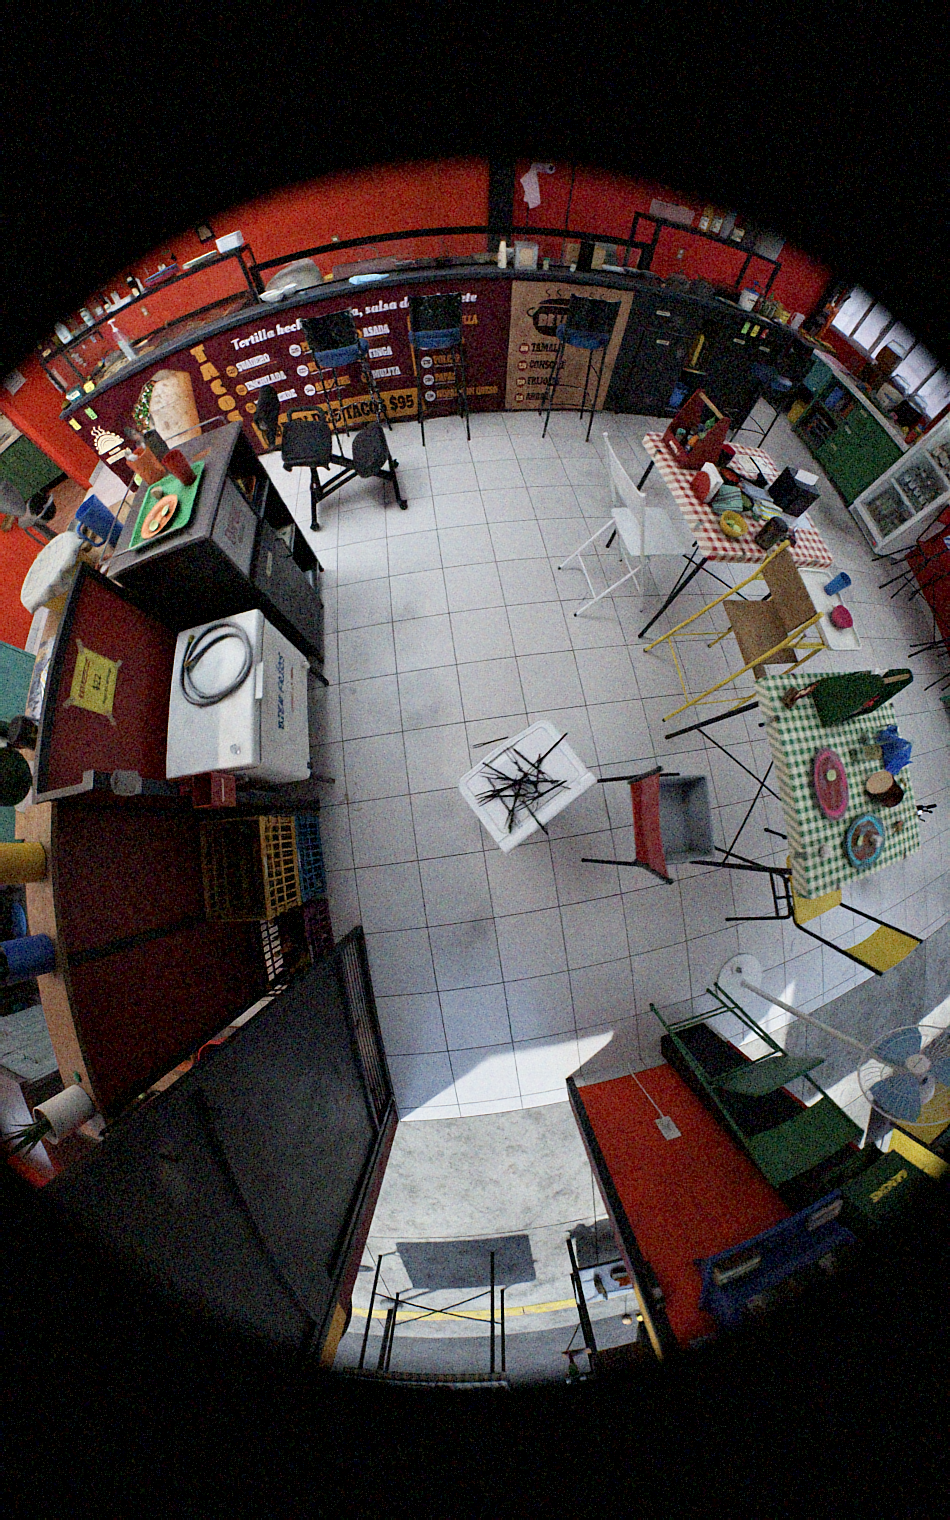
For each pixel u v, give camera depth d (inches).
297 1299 13.64
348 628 69.95
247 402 63.27
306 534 74.67
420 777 64.76
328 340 46.60
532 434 81.07
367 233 49.53
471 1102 54.48
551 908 60.91
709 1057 46.68
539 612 70.53
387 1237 47.39
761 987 57.50
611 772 64.95
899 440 50.85
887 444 55.68
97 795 25.07
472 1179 51.03
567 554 73.23
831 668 69.51
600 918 60.53
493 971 59.00
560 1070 55.59
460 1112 54.15
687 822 45.76
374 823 63.35
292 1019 33.31
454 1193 50.28
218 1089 19.46
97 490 83.59
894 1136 38.04
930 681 70.00
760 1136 27.16
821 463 85.37
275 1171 20.81
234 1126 19.23
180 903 39.24
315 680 68.01
